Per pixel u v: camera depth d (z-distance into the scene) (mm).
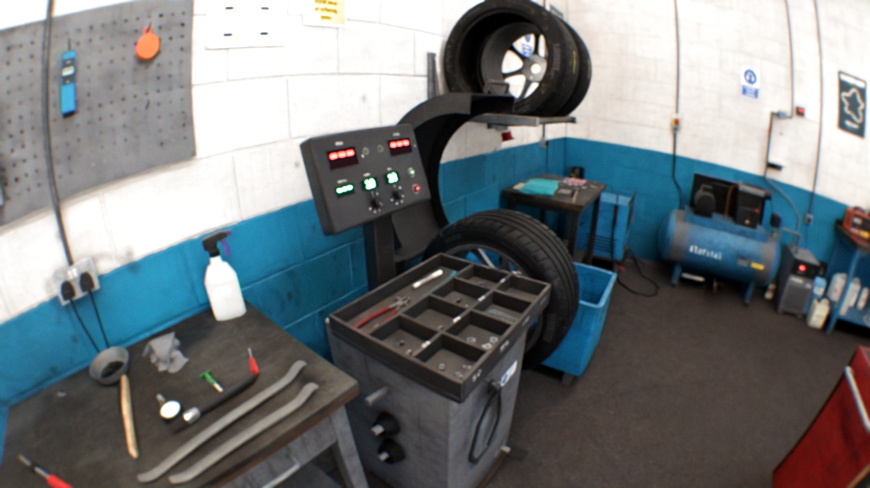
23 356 416
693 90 2586
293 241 1261
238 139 989
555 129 3252
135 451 422
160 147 763
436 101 1201
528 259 1200
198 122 859
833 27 1262
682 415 1515
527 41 2424
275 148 1111
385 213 1075
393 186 1106
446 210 2038
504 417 1269
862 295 1571
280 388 697
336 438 770
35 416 362
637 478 1219
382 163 1077
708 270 2622
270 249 1184
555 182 2501
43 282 498
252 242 1118
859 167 1532
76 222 586
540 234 1269
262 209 1125
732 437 1259
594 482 1253
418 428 970
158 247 833
